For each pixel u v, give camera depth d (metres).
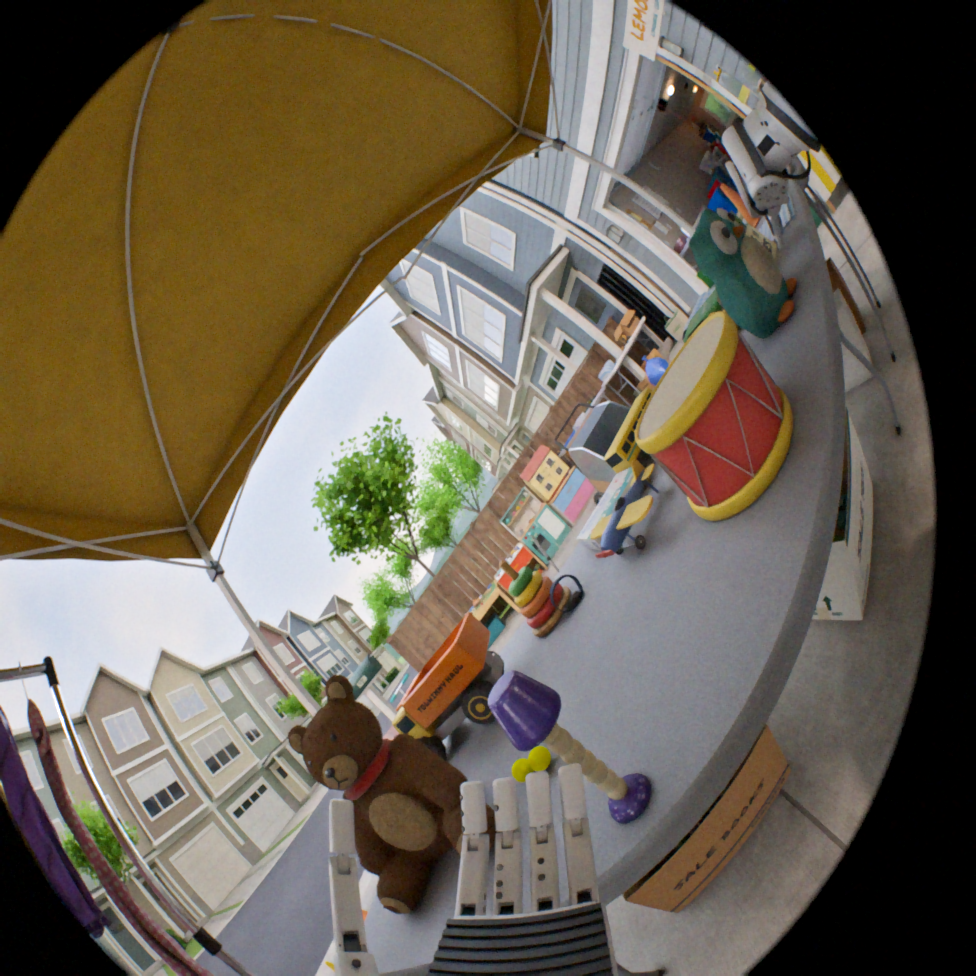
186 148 0.357
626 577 0.452
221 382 1.038
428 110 0.804
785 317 0.201
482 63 0.635
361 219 1.046
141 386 0.761
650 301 3.848
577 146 2.398
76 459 0.538
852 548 0.206
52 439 0.407
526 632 0.774
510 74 0.719
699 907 0.187
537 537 4.675
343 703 0.388
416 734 0.629
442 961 0.054
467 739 0.603
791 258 0.175
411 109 0.763
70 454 0.505
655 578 0.364
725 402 0.210
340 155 0.763
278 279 0.967
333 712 0.370
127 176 0.257
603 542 0.489
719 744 0.126
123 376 0.658
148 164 0.292
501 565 0.699
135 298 0.574
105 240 0.329
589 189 2.955
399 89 0.655
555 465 4.427
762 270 0.200
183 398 0.936
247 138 0.485
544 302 5.189
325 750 0.332
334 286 1.190
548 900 0.087
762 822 0.212
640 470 0.513
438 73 0.663
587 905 0.066
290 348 1.202
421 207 1.158
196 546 1.170
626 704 0.265
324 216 0.920
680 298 3.262
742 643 0.159
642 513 0.404
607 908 0.413
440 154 1.027
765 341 0.270
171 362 0.818
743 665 0.146
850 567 0.207
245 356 1.063
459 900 0.095
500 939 0.063
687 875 0.249
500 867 0.107
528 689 0.181
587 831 0.108
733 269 0.246
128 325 0.599
